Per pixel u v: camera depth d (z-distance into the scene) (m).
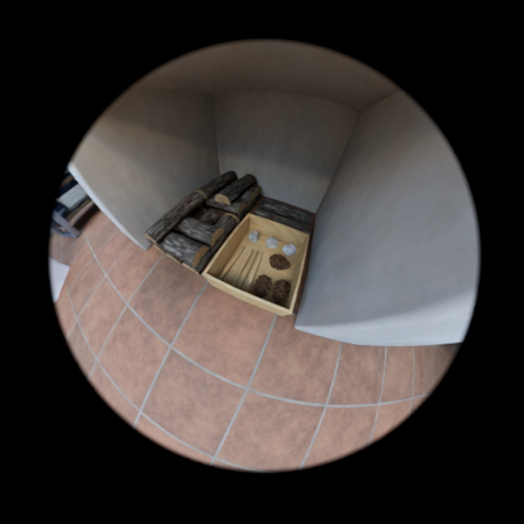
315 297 0.311
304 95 0.277
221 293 0.418
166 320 0.326
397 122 0.089
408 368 0.249
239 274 0.448
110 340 0.216
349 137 0.354
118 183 0.232
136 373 0.193
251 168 0.678
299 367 0.301
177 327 0.323
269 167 0.638
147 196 0.370
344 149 0.408
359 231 0.204
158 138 0.279
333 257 0.294
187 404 0.187
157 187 0.397
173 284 0.405
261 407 0.218
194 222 0.469
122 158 0.203
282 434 0.162
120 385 0.144
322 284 0.301
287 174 0.638
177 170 0.453
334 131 0.363
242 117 0.427
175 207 0.433
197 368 0.263
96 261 0.364
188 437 0.118
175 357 0.266
